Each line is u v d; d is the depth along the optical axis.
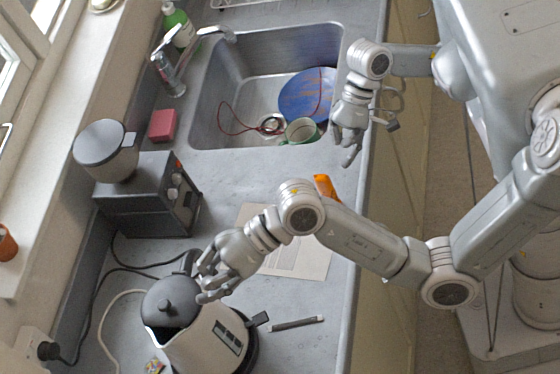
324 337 1.430
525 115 1.075
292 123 1.865
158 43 1.838
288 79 2.086
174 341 1.285
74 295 1.588
